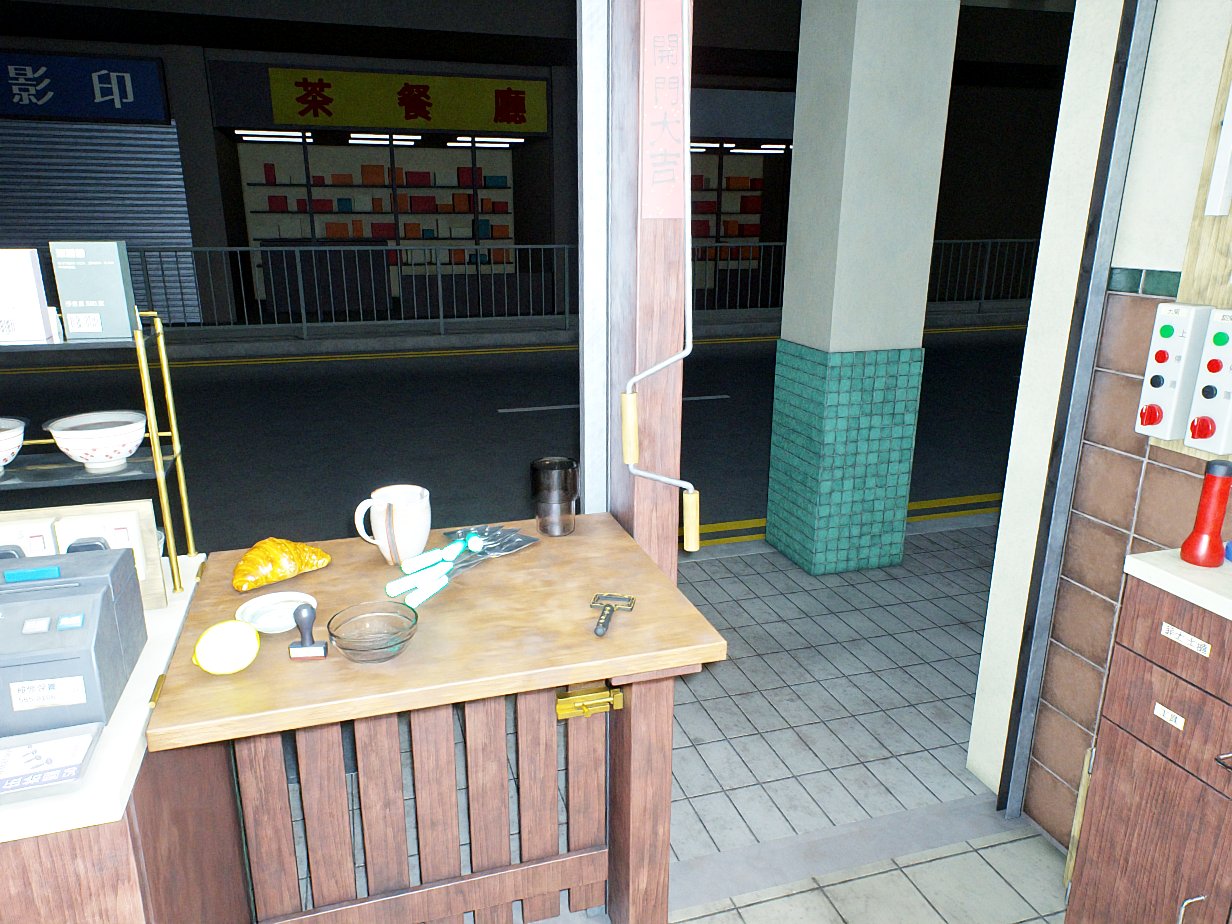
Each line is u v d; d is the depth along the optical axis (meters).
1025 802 2.083
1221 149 1.460
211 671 0.969
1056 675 1.954
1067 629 1.912
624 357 1.386
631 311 1.334
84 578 0.925
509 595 1.191
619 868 1.679
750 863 1.943
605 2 1.313
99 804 0.788
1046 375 1.909
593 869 1.657
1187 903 1.366
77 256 1.083
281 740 1.415
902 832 2.043
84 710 0.875
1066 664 1.924
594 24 1.317
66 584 0.919
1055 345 1.879
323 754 1.443
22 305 1.081
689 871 1.919
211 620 1.119
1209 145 1.504
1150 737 1.441
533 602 1.170
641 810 1.577
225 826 1.314
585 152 1.365
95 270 1.092
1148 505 1.693
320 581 1.235
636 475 1.388
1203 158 1.535
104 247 1.088
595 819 1.646
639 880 1.620
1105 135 1.676
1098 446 1.796
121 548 1.001
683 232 1.299
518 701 1.526
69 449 1.133
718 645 1.064
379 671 0.996
